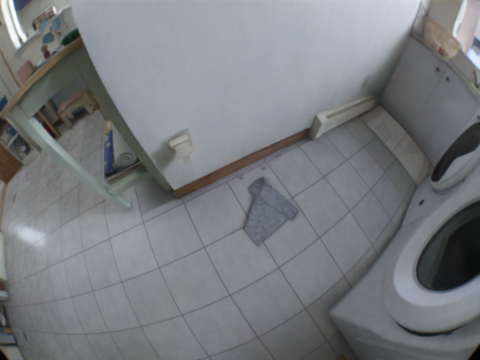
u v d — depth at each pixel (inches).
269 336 19.74
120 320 19.20
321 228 29.83
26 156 36.80
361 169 36.60
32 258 20.26
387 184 34.17
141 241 28.45
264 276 25.83
